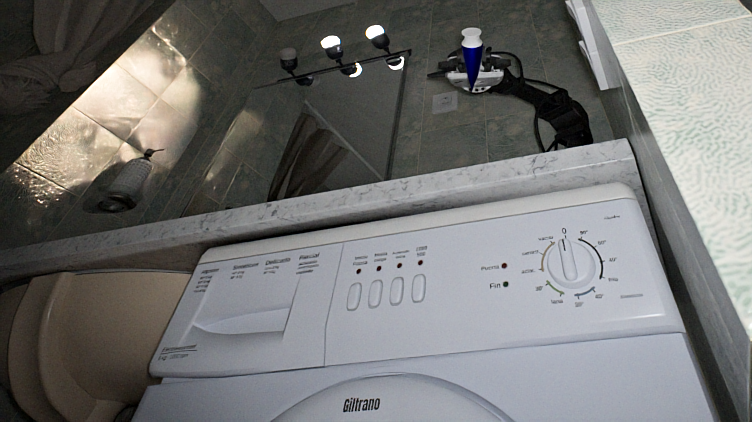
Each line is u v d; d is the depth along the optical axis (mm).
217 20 1969
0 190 1091
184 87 1693
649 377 394
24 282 840
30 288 711
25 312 688
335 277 545
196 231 634
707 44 321
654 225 664
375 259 548
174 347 534
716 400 621
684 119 277
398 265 532
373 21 2073
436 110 1449
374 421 406
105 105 1395
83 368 670
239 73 1991
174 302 697
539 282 472
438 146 1335
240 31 2086
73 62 1318
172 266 705
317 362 483
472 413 393
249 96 1814
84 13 1435
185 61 1736
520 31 1675
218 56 1906
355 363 475
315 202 612
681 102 288
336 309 513
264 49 2171
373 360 469
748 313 191
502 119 1347
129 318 681
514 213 545
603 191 534
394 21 2015
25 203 1129
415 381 430
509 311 458
